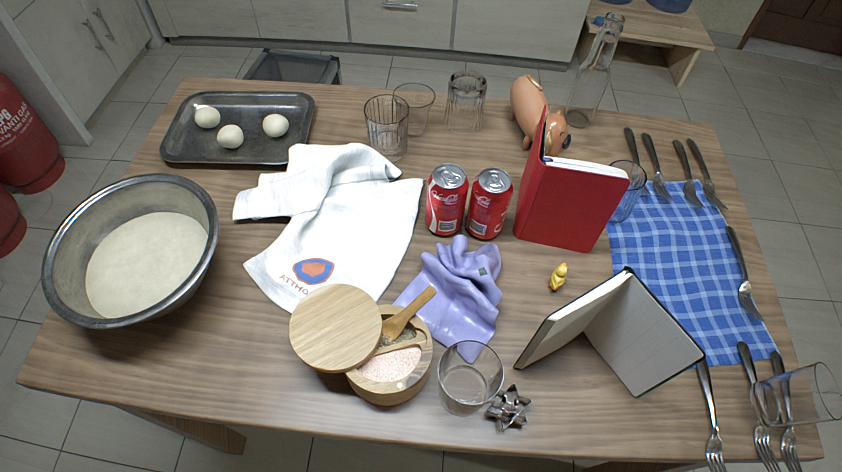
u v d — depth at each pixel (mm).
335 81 1667
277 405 577
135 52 2204
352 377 539
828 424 1367
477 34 2210
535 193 640
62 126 1845
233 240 717
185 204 676
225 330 631
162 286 615
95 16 1876
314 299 583
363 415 575
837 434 1347
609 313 573
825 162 2115
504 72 2358
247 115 882
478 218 689
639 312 517
